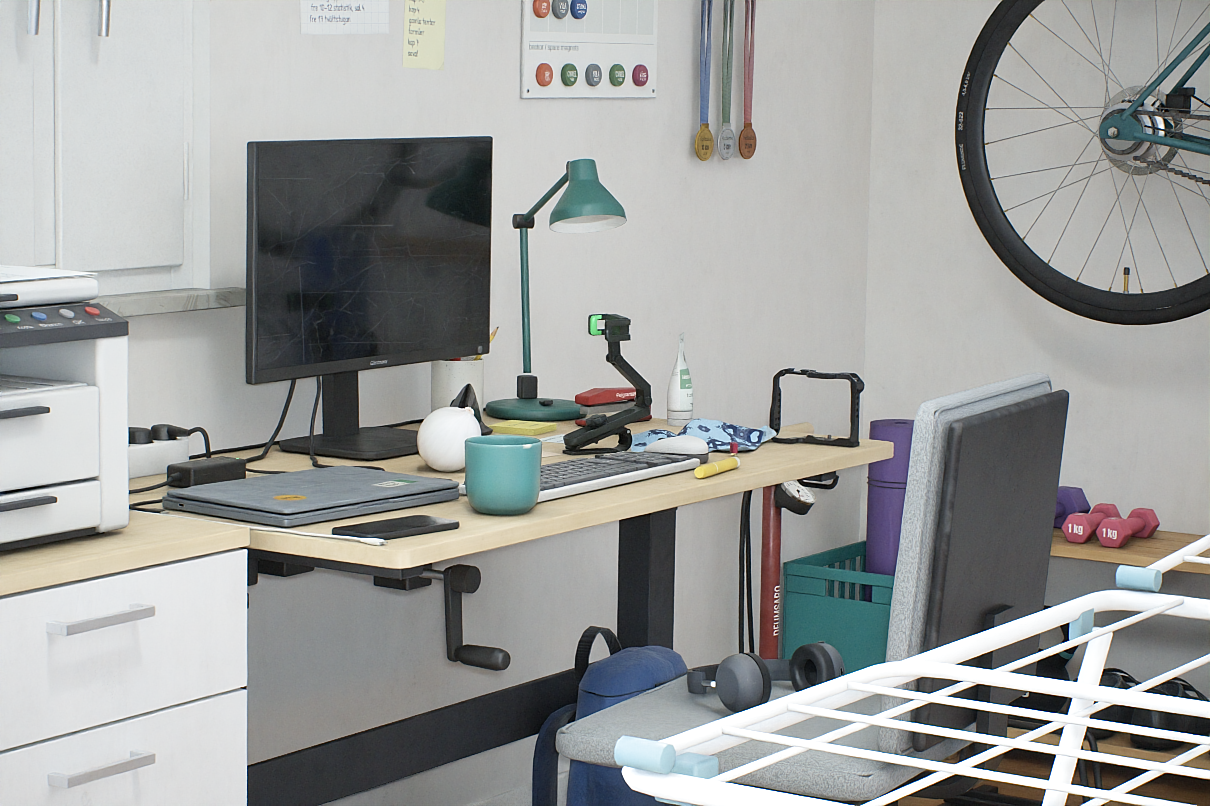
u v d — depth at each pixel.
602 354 4.860
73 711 3.072
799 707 1.544
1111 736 5.166
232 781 3.303
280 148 3.797
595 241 4.813
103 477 3.186
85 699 3.086
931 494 3.307
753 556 5.345
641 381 4.041
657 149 4.951
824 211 5.464
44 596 3.021
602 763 3.518
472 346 4.200
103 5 3.745
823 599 5.353
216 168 3.999
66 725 3.065
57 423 3.114
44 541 3.127
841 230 5.527
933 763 1.424
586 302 4.806
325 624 4.288
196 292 3.943
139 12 3.868
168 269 3.978
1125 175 5.304
